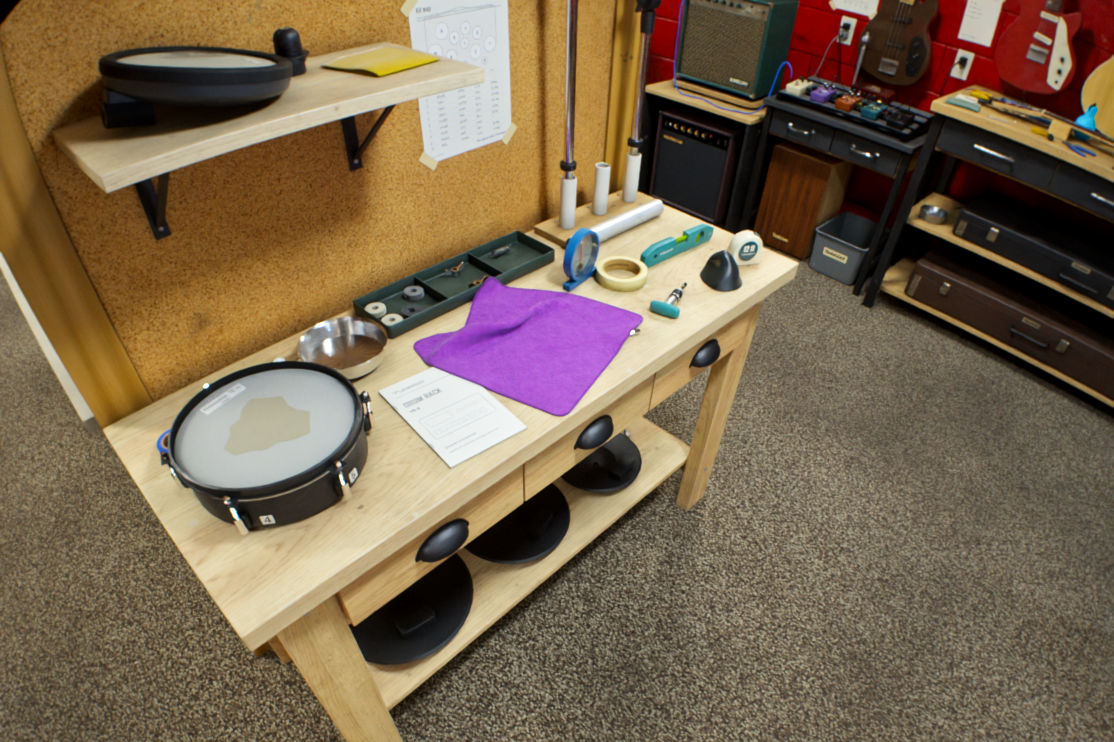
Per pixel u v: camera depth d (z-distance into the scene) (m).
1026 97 2.279
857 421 2.227
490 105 1.158
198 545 0.791
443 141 1.130
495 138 1.212
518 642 1.591
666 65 3.360
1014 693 1.530
